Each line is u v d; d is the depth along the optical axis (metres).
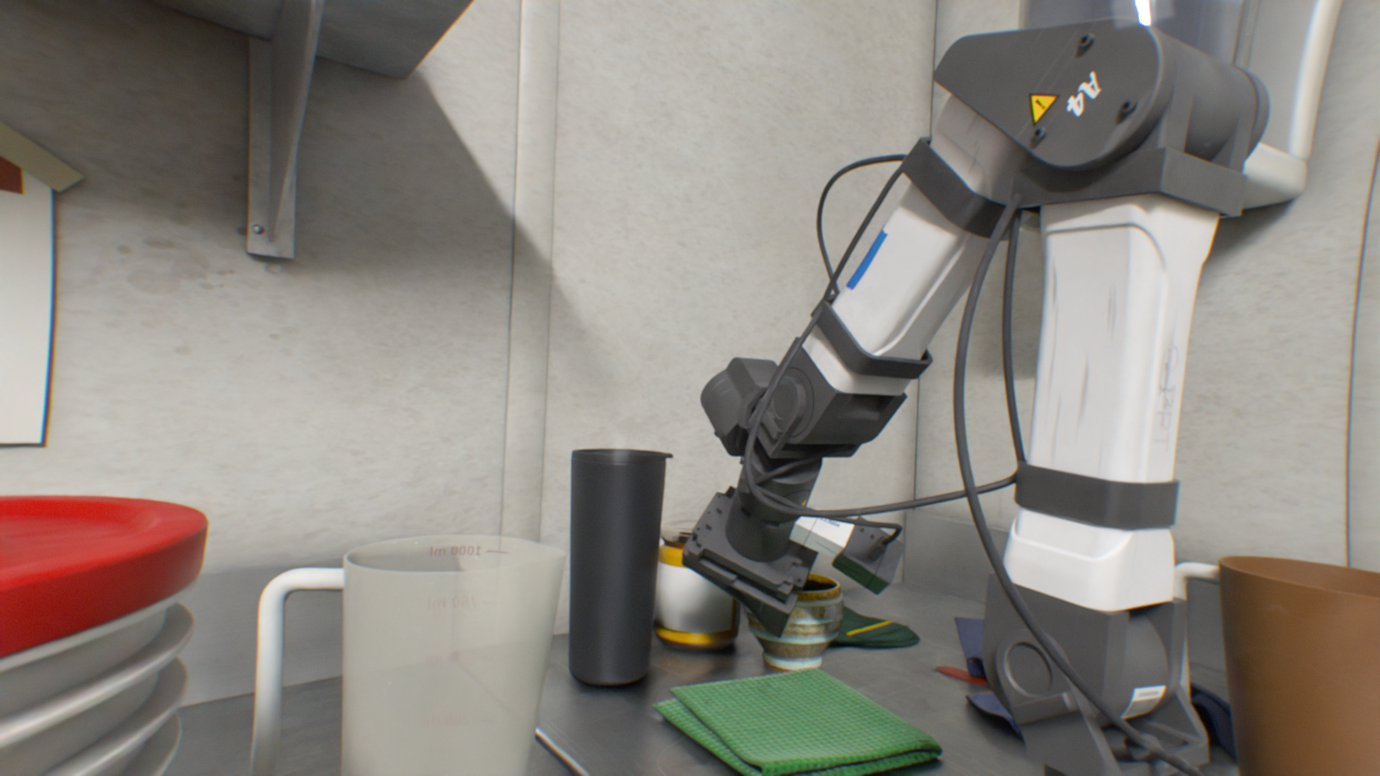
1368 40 0.759
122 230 0.601
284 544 0.664
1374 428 0.728
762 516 0.586
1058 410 0.378
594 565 0.654
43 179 0.577
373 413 0.701
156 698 0.233
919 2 1.113
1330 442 0.750
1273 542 0.781
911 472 1.128
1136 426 0.353
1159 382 0.356
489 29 0.755
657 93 0.865
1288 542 0.772
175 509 0.262
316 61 0.671
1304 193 0.775
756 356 0.955
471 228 0.748
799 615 0.691
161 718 0.222
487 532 0.763
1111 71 0.341
